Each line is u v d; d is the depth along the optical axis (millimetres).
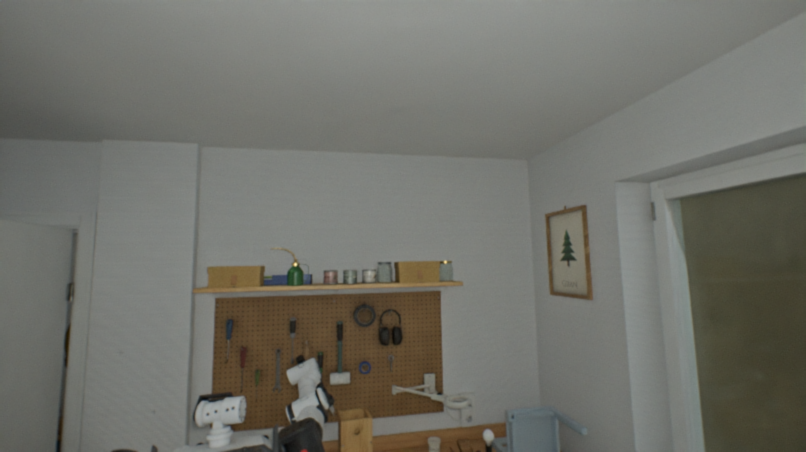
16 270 1531
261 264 2038
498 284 2286
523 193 2385
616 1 960
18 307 1542
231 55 1174
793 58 1037
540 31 1079
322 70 1273
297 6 959
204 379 1924
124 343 1822
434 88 1417
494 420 2189
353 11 981
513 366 2247
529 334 2289
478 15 1005
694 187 1480
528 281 2326
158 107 1543
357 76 1318
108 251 1852
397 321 2119
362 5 959
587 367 1849
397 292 2137
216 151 2058
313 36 1085
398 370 2090
